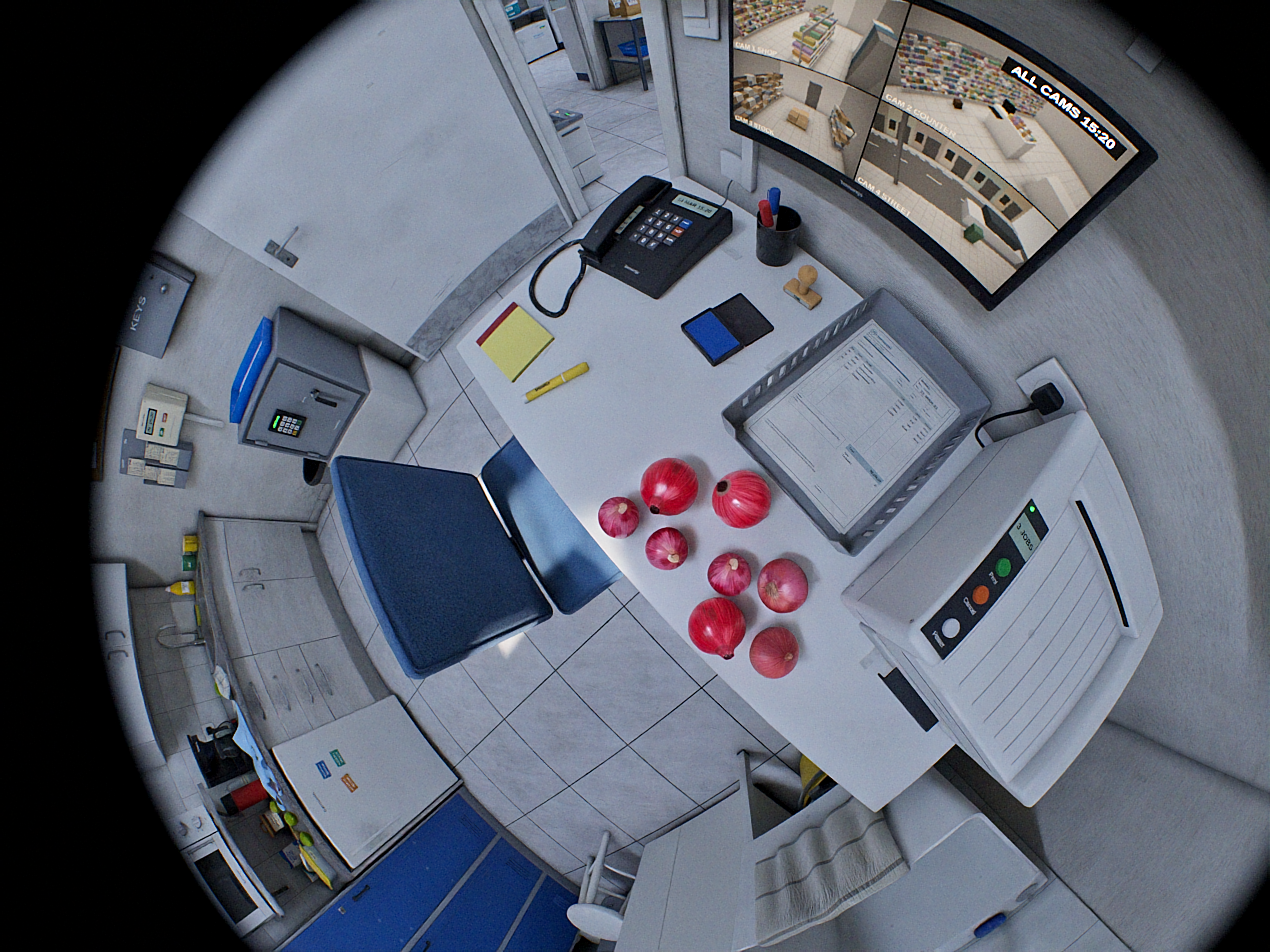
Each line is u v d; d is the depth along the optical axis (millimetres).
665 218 476
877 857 416
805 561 512
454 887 692
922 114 152
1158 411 206
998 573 273
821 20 95
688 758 1224
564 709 1232
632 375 523
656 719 1230
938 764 1060
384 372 1053
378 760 852
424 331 1132
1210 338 95
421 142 420
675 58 246
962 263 276
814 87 185
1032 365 353
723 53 213
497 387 524
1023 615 309
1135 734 470
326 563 1256
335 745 696
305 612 932
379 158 347
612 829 1209
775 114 248
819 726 503
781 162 383
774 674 456
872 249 429
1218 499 158
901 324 493
